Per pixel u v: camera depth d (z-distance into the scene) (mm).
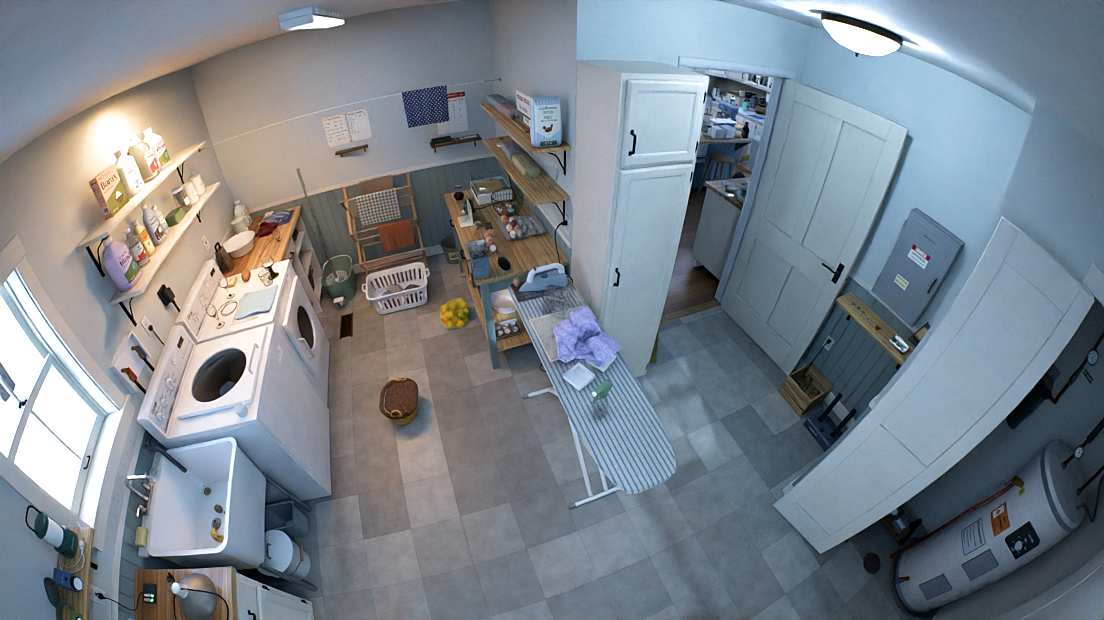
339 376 2824
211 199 2442
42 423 669
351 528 1948
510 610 1656
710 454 2319
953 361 926
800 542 1796
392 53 2675
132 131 1392
